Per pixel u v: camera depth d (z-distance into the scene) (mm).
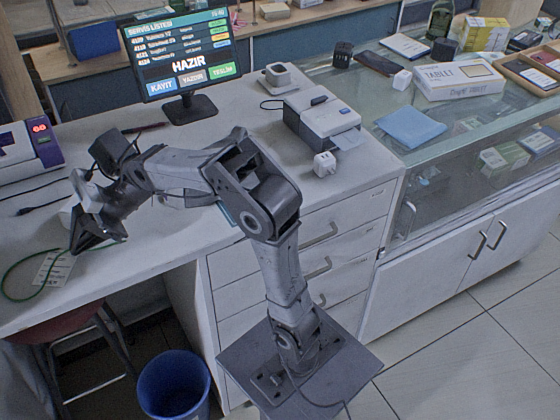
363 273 1396
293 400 846
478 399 1713
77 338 1731
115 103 2497
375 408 1681
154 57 1088
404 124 1236
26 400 1335
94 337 1738
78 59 2339
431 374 1773
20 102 1424
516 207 1626
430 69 1357
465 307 1978
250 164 657
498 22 1481
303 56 2951
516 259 2031
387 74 1395
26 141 1047
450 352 1836
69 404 1664
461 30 1532
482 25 1466
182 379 1637
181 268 1223
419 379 1759
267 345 918
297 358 806
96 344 1771
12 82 1498
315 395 853
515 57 1491
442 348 1847
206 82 1161
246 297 1150
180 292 1437
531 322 1937
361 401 1697
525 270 2120
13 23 3626
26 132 1070
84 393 1450
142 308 1824
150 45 1076
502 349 1851
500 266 1979
